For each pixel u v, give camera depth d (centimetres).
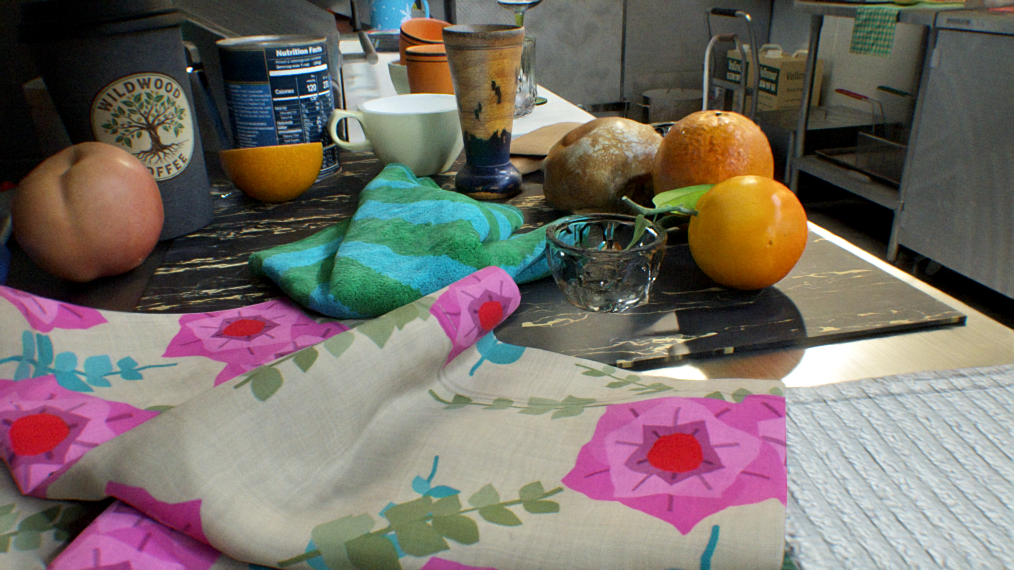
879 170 299.5
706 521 21.0
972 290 256.0
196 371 33.0
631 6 417.3
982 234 224.3
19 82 67.0
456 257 36.8
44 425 27.0
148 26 44.4
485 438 26.3
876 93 359.8
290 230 51.0
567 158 50.6
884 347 34.7
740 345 34.5
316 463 25.3
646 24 423.2
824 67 396.5
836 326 36.0
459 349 29.8
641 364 33.6
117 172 41.5
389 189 49.1
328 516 23.3
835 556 20.6
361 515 23.2
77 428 27.5
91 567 20.5
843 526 21.6
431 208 42.3
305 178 55.0
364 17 199.0
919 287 40.8
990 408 26.9
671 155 45.0
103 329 34.0
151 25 44.6
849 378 32.3
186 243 49.1
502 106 54.5
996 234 219.3
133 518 22.3
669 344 34.7
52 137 57.1
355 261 38.7
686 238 47.8
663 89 429.4
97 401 29.3
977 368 30.2
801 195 361.7
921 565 20.3
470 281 30.6
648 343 34.9
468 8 389.3
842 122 343.4
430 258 37.6
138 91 45.5
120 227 41.3
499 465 25.3
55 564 20.4
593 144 50.0
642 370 33.3
